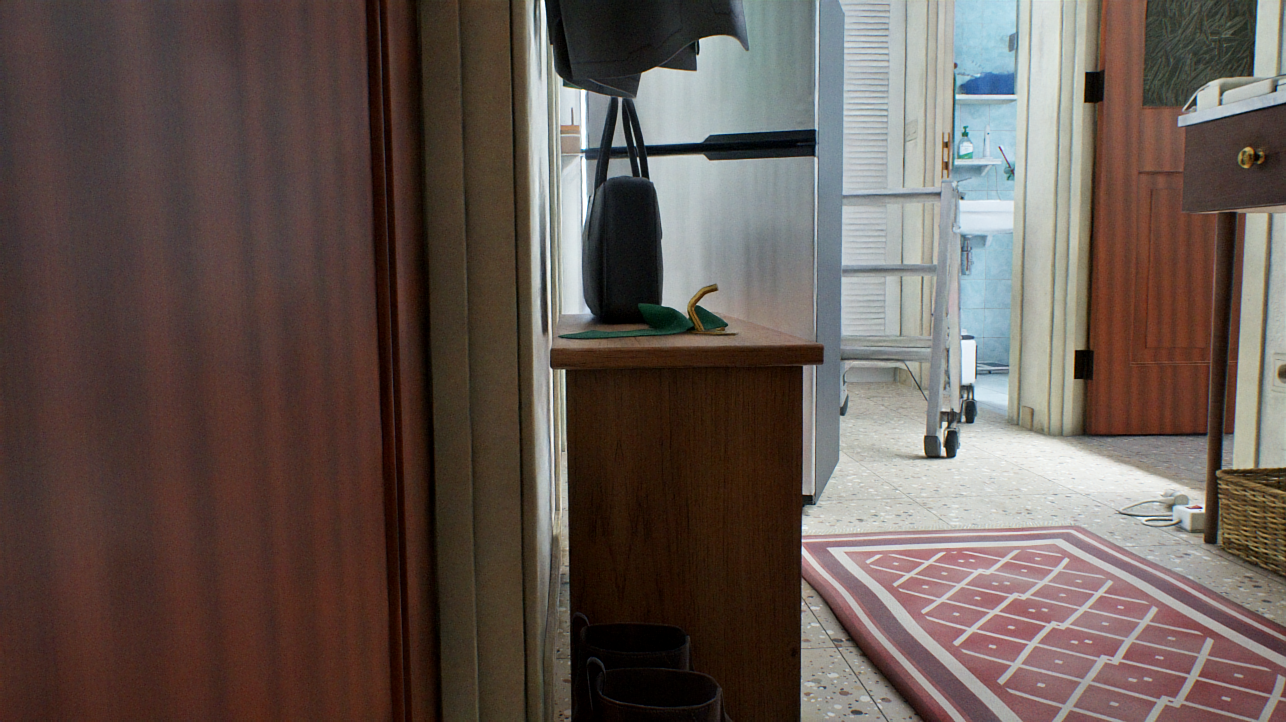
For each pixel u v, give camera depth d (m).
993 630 1.335
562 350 0.927
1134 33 2.719
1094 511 1.992
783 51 1.882
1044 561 1.642
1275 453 1.944
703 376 0.970
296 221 0.382
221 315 0.299
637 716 0.736
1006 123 4.707
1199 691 1.140
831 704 1.127
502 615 0.712
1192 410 2.839
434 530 0.702
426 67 0.658
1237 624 1.338
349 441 0.465
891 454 2.609
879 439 2.835
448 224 0.670
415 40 0.654
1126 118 2.742
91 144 0.220
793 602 1.002
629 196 1.291
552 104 1.728
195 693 0.274
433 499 0.700
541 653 0.760
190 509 0.273
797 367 0.977
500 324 0.691
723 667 1.003
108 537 0.225
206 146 0.289
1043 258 2.866
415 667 0.613
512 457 0.701
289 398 0.369
